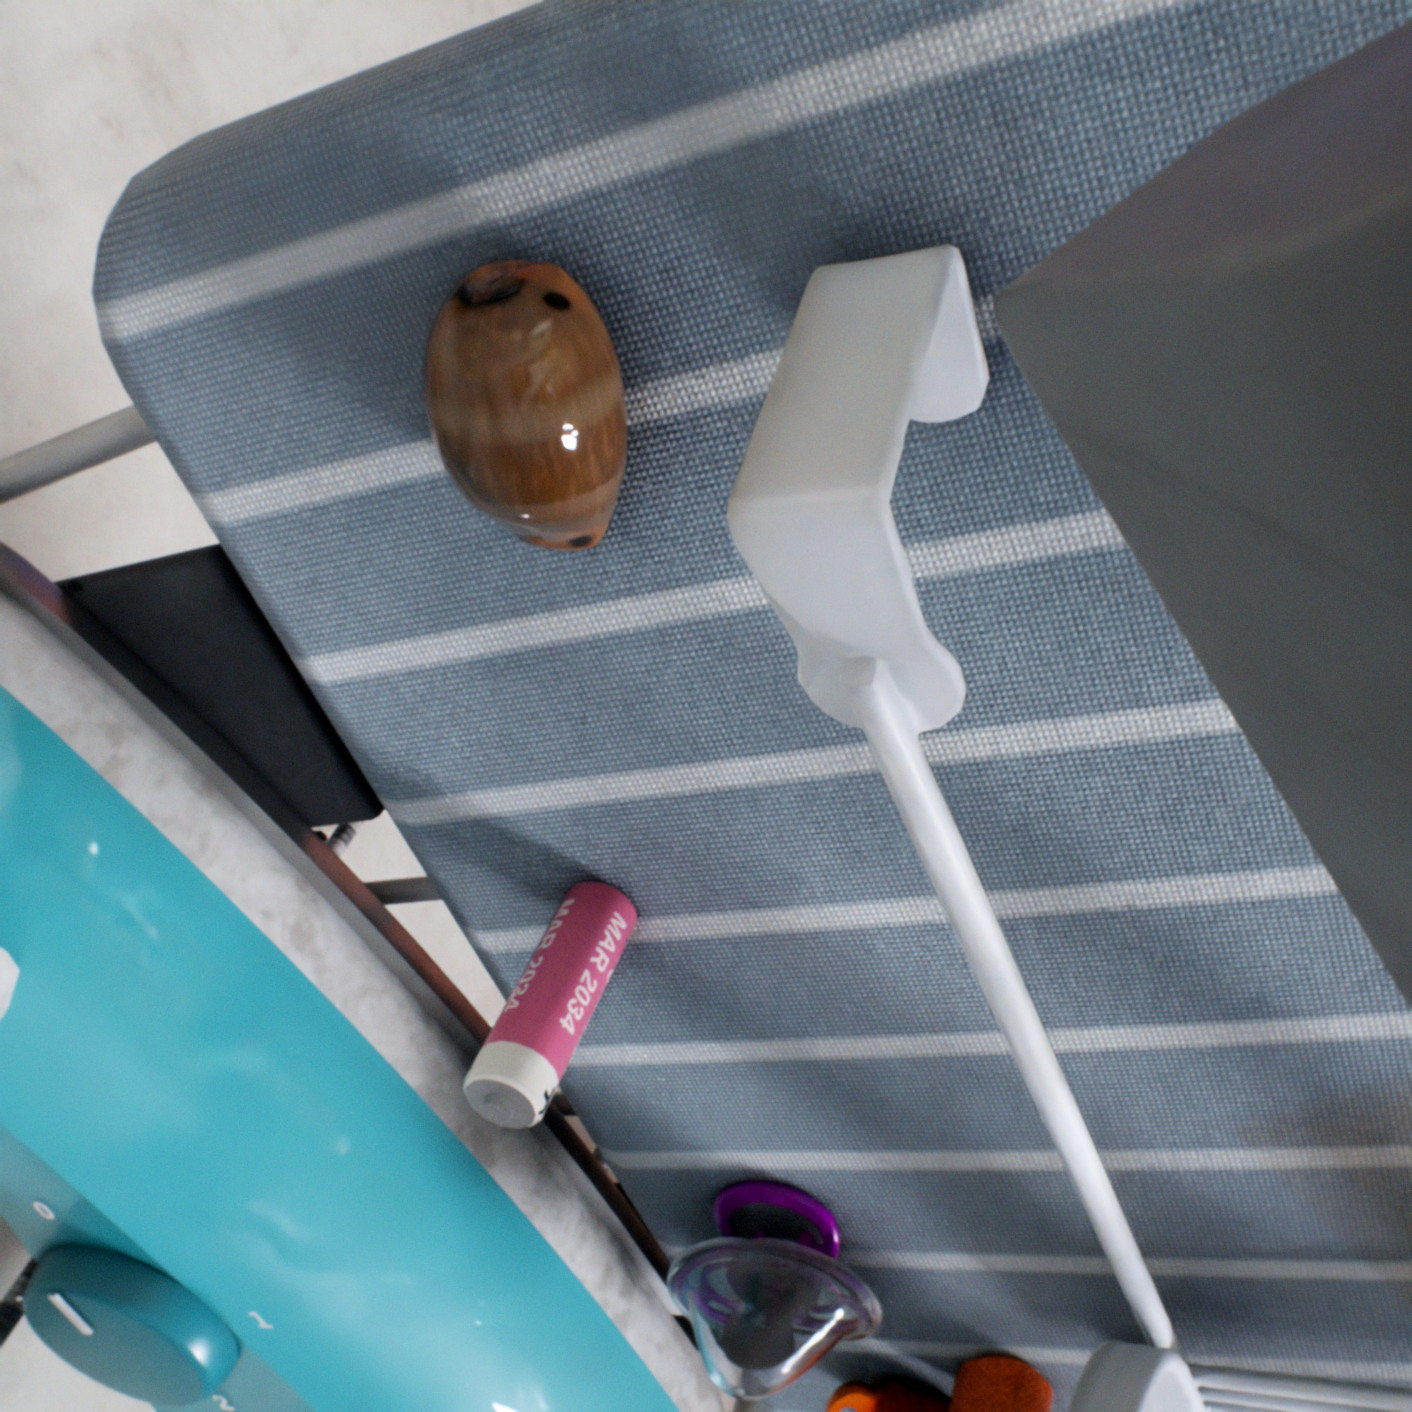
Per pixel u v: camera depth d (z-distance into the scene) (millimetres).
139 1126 294
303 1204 312
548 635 262
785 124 198
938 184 197
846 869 276
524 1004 272
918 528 229
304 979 318
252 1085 306
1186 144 186
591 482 220
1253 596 55
